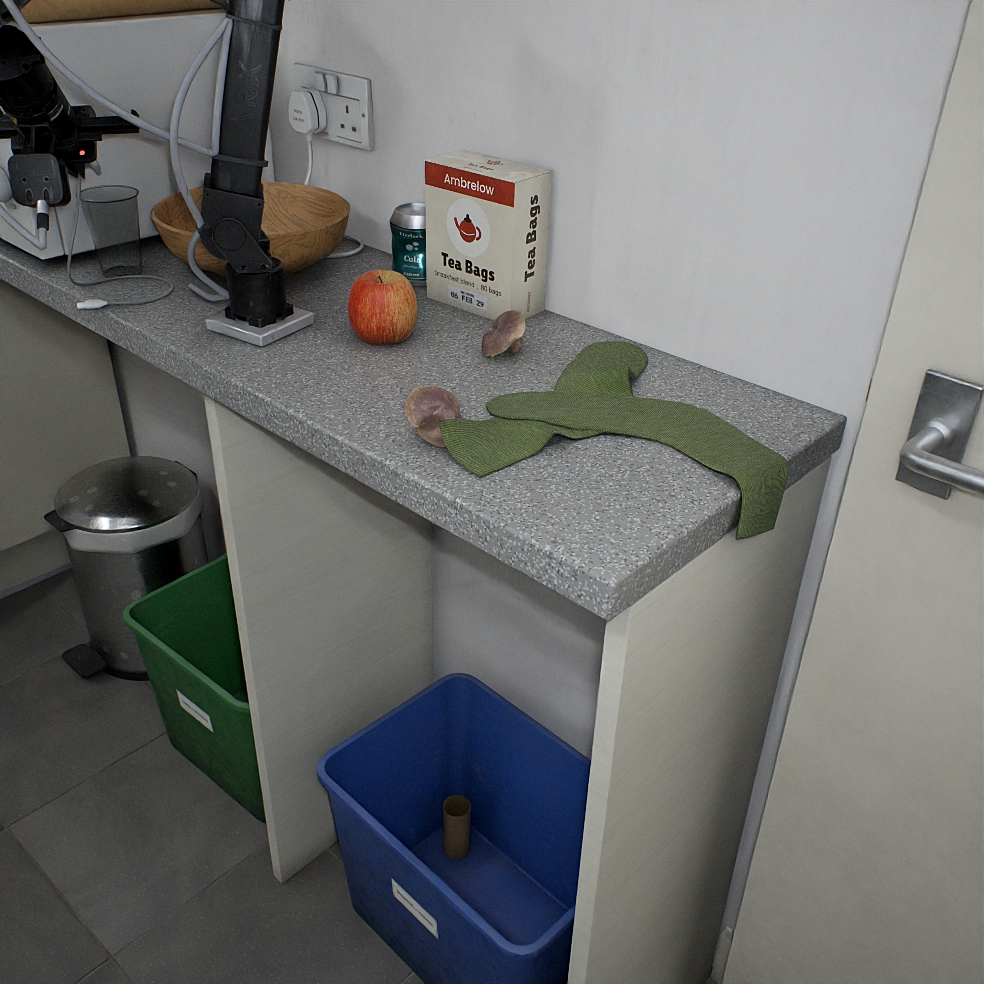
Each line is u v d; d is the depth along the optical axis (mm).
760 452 885
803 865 1017
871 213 872
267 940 1469
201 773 1732
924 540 783
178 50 1249
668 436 906
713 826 1158
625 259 1072
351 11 1213
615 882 978
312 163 1342
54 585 2169
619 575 730
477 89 1123
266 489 1205
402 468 853
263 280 1050
